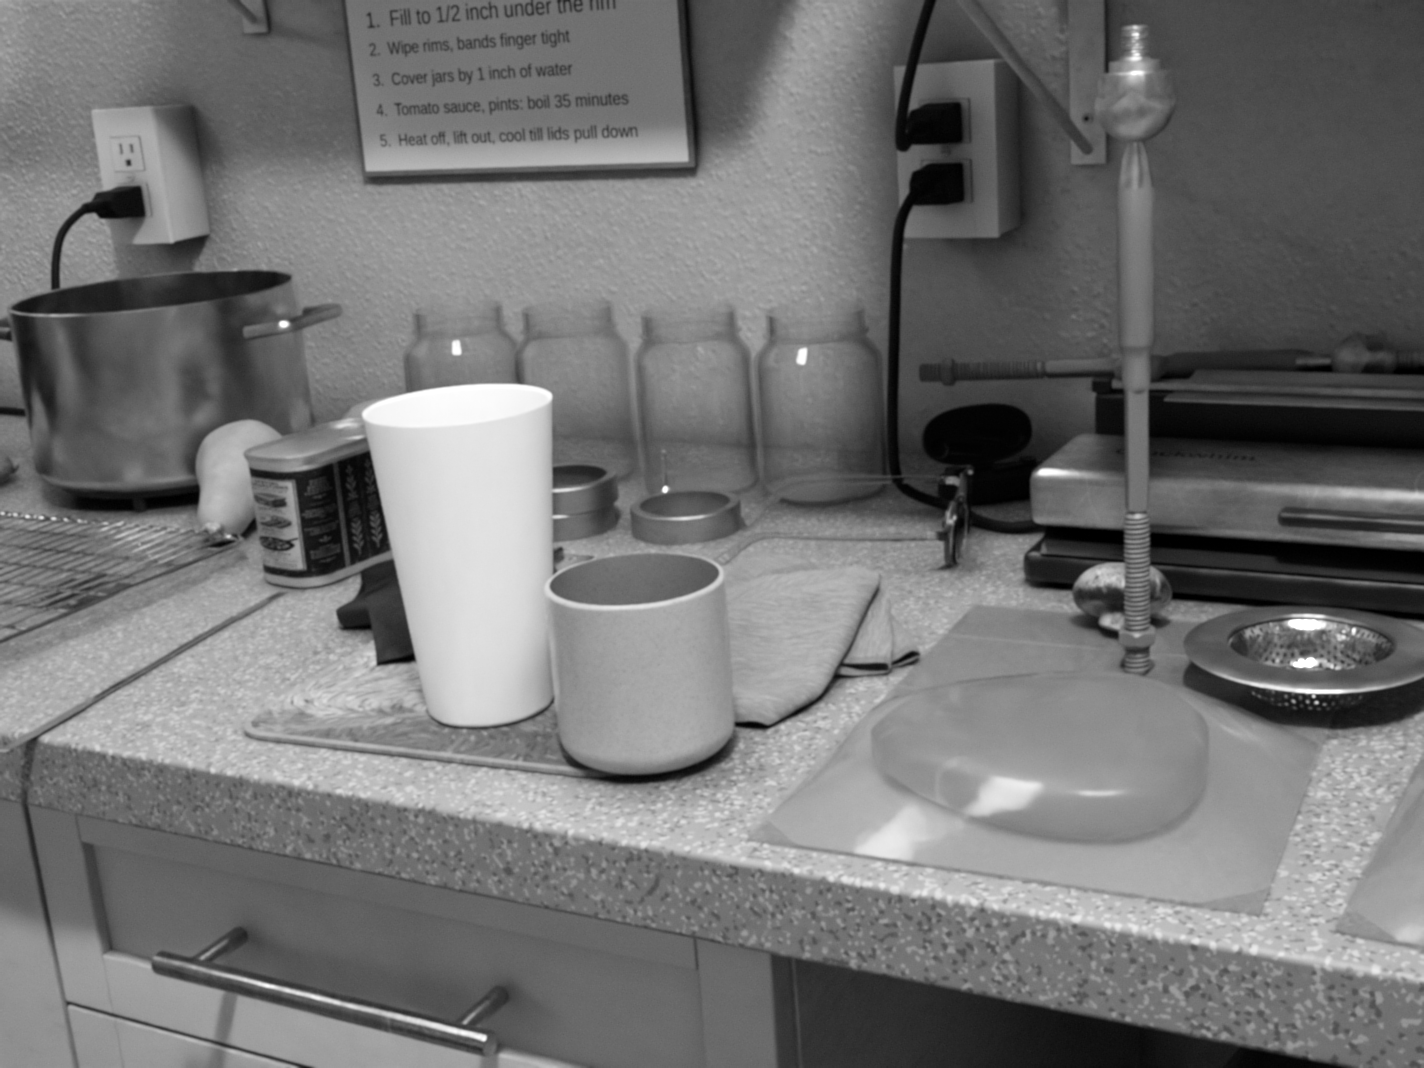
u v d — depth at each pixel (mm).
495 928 833
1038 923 650
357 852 804
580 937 810
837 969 825
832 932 694
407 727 858
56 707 927
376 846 797
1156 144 1174
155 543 1158
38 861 986
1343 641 845
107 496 1309
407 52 1417
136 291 1445
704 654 772
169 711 910
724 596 785
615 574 829
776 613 904
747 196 1323
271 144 1516
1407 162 1106
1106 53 1173
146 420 1273
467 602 824
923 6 1126
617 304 1401
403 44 1416
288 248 1539
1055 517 976
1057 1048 1162
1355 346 1057
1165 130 1169
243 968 937
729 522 1142
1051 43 1188
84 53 1586
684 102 1316
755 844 718
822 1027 814
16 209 1679
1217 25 1136
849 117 1268
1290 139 1134
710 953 777
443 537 814
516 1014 853
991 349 1267
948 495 1171
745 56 1292
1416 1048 596
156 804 859
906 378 1304
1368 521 887
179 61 1538
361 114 1454
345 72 1460
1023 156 1218
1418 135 1099
